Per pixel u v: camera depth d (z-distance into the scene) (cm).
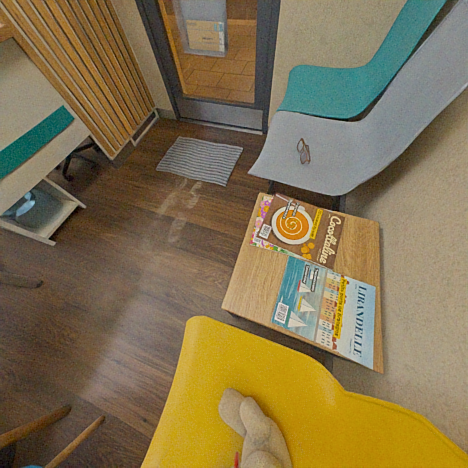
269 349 46.8
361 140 75.1
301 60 108.5
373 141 68.8
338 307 53.1
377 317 51.8
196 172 140.1
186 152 151.1
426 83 53.4
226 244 112.4
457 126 48.3
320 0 90.5
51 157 106.3
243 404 36.7
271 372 45.4
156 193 134.4
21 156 95.6
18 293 107.8
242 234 114.6
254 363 46.4
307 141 82.6
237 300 56.4
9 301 106.1
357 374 59.5
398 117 59.9
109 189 139.5
